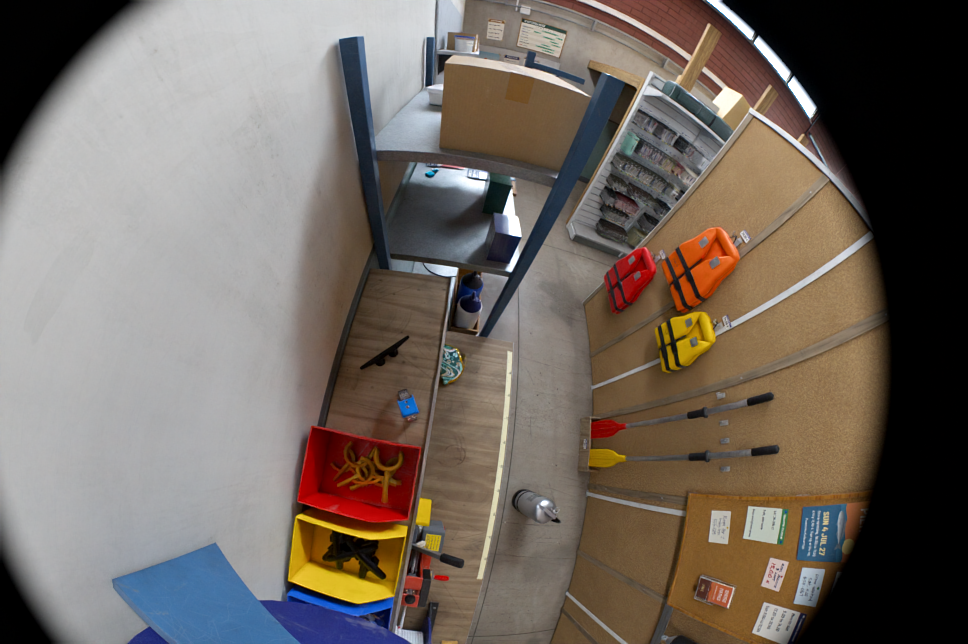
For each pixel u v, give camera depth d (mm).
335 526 403
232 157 154
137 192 78
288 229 299
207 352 203
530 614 1263
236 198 186
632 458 1168
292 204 287
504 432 929
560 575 1381
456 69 249
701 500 614
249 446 289
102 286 76
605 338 1795
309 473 452
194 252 158
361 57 207
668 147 1101
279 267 305
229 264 210
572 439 1773
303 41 128
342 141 347
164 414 149
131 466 106
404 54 406
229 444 247
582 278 2331
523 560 1450
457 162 433
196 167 121
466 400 970
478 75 255
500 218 673
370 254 706
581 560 1346
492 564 1448
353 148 398
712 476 608
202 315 188
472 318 1156
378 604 375
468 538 790
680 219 891
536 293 2225
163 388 148
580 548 1423
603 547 1191
